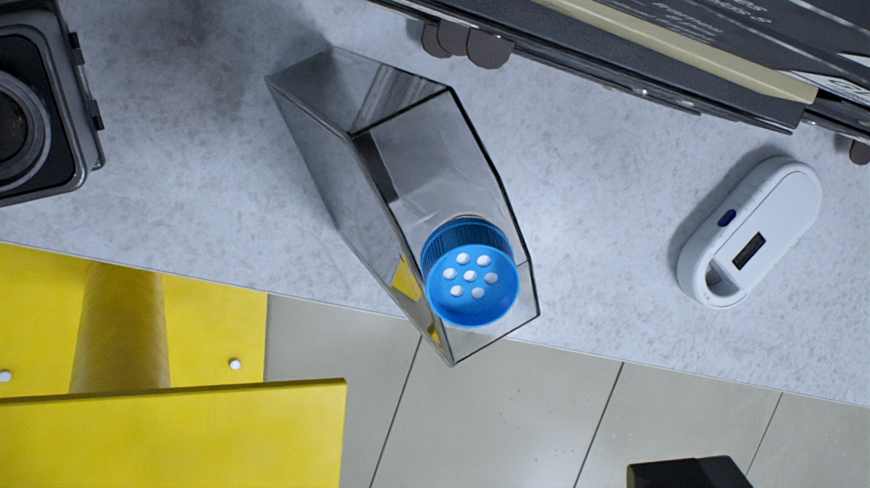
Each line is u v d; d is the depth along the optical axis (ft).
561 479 5.737
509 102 1.743
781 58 0.962
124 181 1.529
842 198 2.140
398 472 5.262
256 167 1.603
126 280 3.622
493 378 5.294
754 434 6.251
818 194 2.006
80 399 1.883
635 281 1.994
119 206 1.539
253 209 1.626
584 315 1.973
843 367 2.330
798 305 2.200
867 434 6.692
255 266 1.662
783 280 2.156
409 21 1.620
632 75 1.320
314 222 1.676
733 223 1.944
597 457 5.788
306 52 1.571
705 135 1.937
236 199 1.609
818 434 6.494
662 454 5.990
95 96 1.469
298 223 1.666
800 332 2.232
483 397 5.312
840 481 6.753
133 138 1.512
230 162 1.584
